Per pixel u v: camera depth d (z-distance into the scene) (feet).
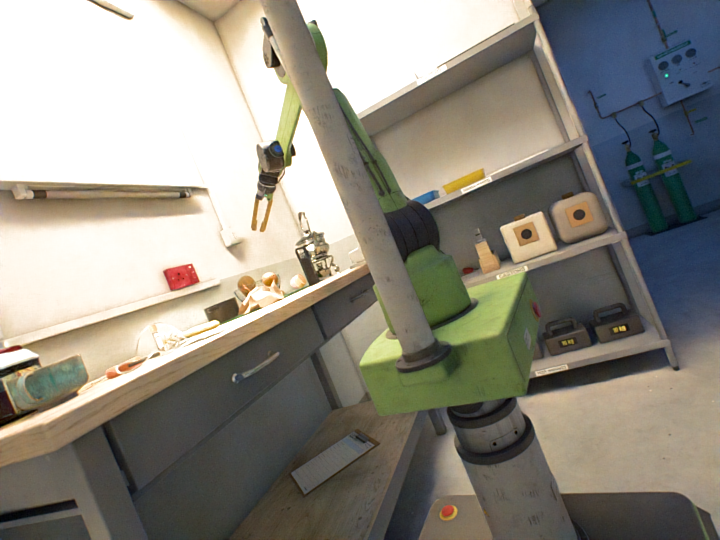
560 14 13.135
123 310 4.055
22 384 1.956
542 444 4.784
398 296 1.800
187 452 2.208
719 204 12.447
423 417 5.454
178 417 2.187
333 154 1.800
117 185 4.400
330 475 4.463
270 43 2.619
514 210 6.607
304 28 1.817
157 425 2.066
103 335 3.844
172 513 3.822
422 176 7.044
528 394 6.064
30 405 2.049
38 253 3.591
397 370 1.869
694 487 3.421
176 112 5.946
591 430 4.676
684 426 4.151
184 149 5.843
